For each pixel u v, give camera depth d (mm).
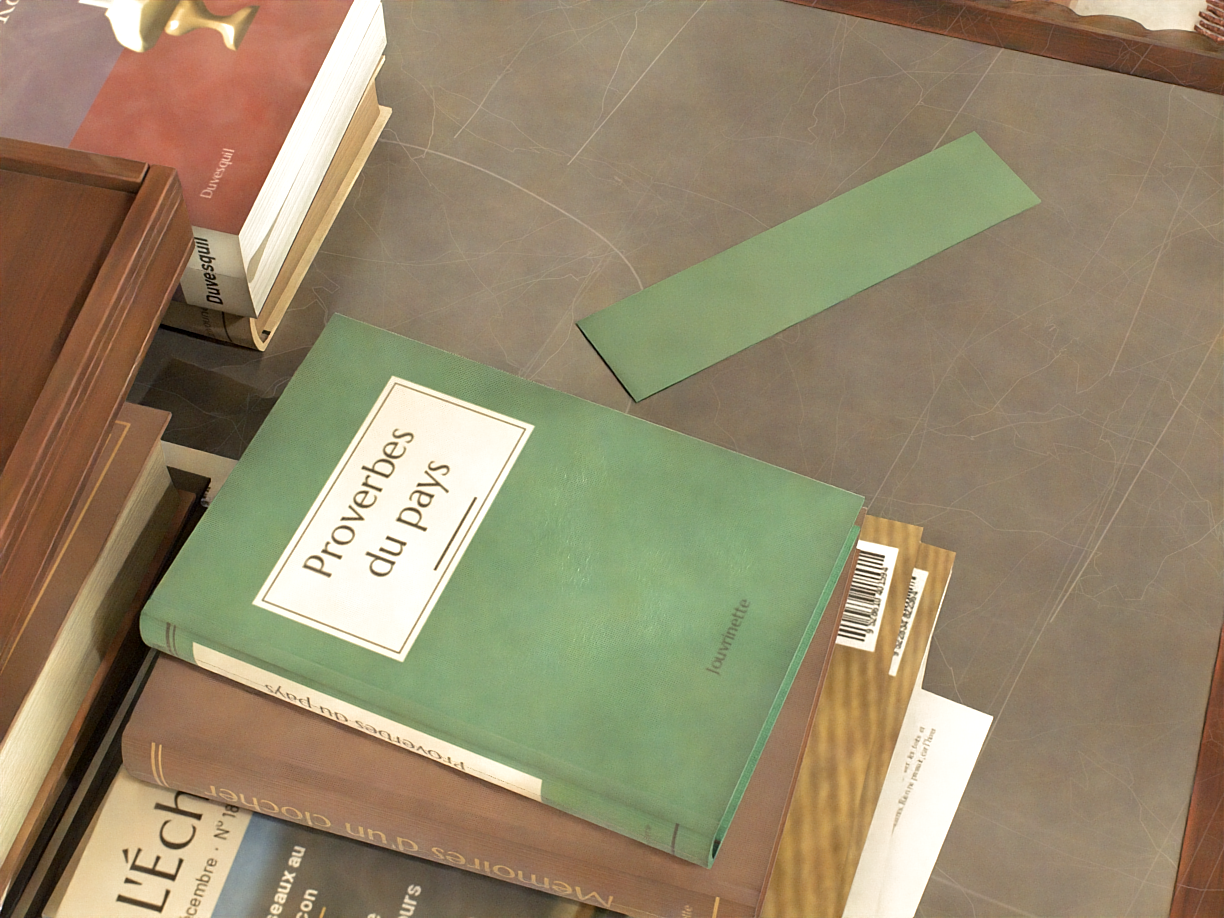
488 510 620
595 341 746
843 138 800
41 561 599
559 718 581
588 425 636
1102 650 676
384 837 595
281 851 609
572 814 582
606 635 596
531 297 759
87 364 605
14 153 647
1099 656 675
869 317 752
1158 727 661
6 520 573
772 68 821
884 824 633
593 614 600
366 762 595
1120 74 817
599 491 623
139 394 736
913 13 836
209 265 697
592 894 585
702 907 575
